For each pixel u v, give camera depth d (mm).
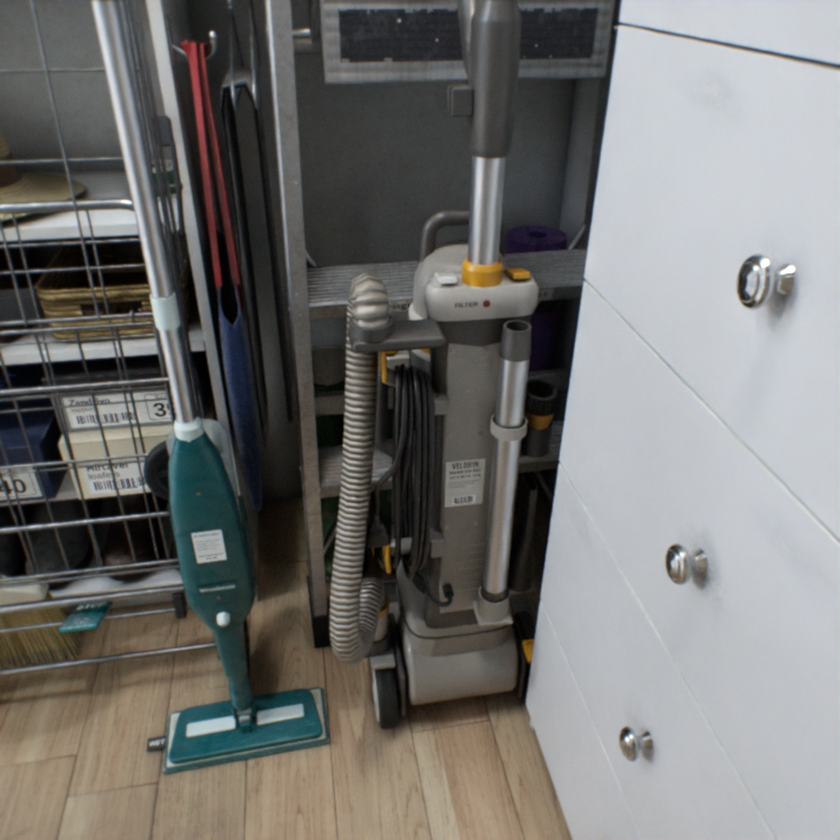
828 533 414
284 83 795
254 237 1307
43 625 1105
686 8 508
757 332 461
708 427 528
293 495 1631
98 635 1301
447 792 1061
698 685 576
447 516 942
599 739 805
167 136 863
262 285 1357
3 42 1086
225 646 1015
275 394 1486
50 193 1026
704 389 529
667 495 599
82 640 1291
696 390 540
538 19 826
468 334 803
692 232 526
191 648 1168
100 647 1279
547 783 1073
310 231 1319
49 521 1346
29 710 1171
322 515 1465
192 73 878
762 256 418
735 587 512
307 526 1135
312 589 1208
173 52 877
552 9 823
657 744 659
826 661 425
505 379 804
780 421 447
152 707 1178
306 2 1126
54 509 1353
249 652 1250
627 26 602
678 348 560
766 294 417
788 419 439
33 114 1143
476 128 689
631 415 652
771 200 437
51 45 1098
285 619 1335
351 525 866
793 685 457
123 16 753
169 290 745
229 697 1194
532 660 1043
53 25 1085
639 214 603
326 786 1067
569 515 836
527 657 1088
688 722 598
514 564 1017
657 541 624
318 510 1120
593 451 748
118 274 1218
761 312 456
